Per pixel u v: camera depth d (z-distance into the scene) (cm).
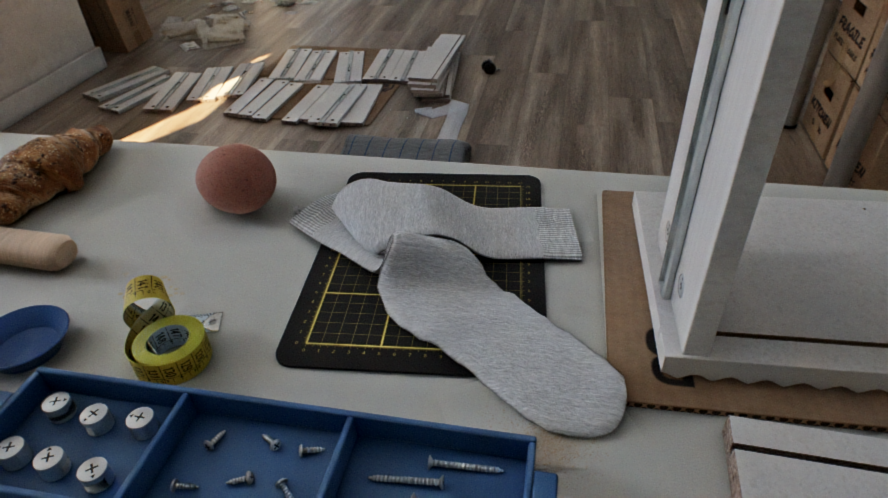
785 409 35.0
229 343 41.4
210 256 49.1
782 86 26.0
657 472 32.7
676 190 40.0
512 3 347.0
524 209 51.1
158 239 51.2
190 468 33.5
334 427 34.7
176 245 50.4
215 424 35.7
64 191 57.8
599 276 45.5
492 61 278.8
